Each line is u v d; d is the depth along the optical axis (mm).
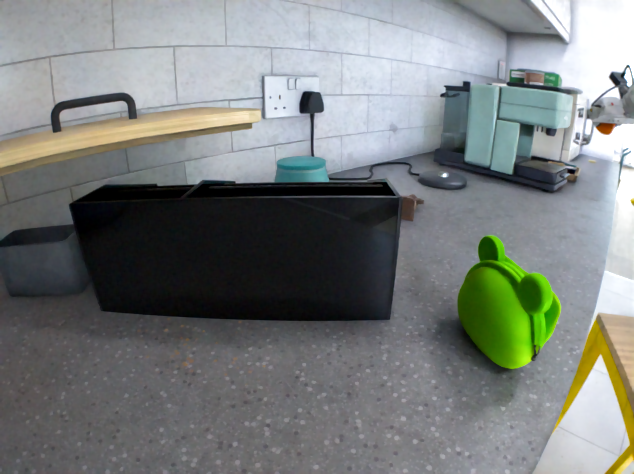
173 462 178
